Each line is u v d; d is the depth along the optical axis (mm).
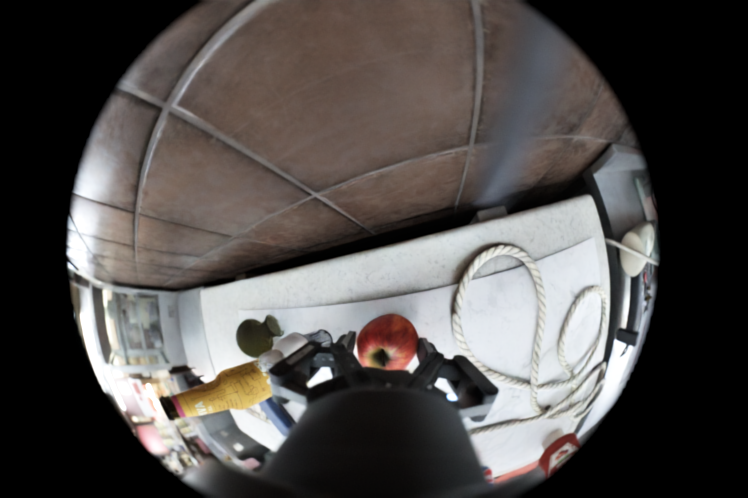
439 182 183
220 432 836
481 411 60
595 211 107
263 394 143
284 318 267
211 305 383
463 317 178
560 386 84
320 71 56
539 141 101
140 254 163
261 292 299
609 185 82
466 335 172
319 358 124
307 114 81
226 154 89
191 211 131
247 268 456
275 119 78
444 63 53
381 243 437
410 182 178
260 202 160
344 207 212
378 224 294
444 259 199
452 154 135
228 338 336
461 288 174
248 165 107
